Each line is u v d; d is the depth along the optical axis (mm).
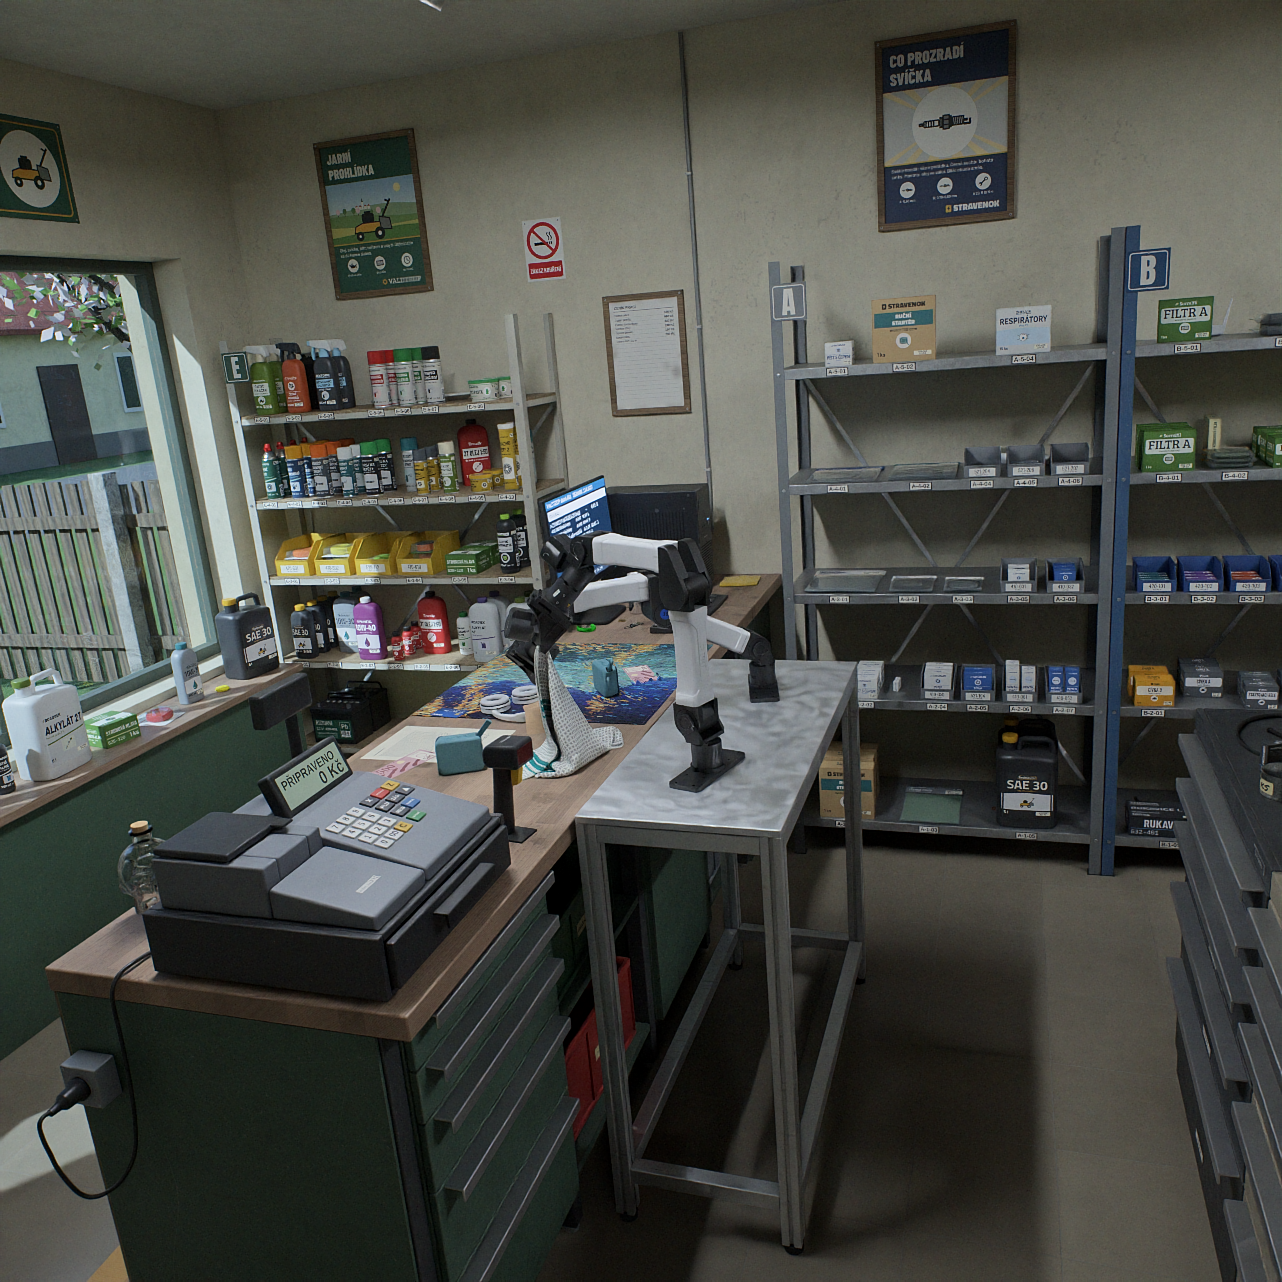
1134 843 3454
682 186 3698
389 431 4303
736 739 2356
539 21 3339
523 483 3806
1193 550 3534
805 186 3579
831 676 2718
